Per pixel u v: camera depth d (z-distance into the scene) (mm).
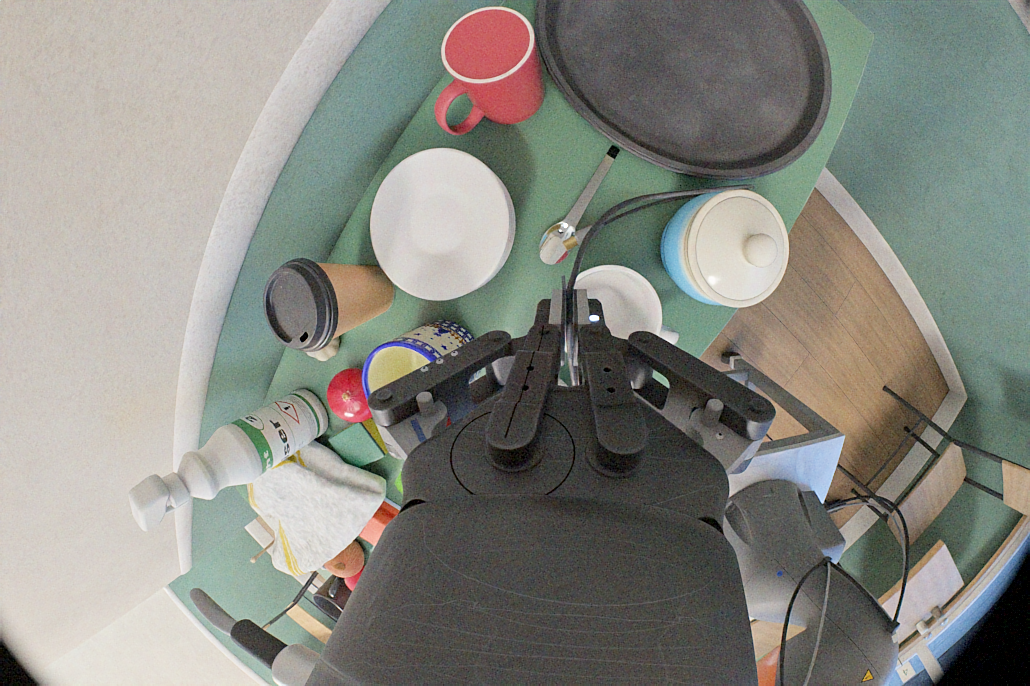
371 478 383
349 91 266
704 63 264
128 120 117
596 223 163
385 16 232
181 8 103
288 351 439
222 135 187
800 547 273
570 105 311
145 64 106
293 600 1365
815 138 221
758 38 240
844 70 211
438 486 67
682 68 272
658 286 303
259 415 339
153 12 90
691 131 278
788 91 239
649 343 108
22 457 87
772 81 244
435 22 282
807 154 244
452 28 238
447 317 364
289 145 246
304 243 357
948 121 224
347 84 258
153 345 222
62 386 131
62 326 123
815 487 388
